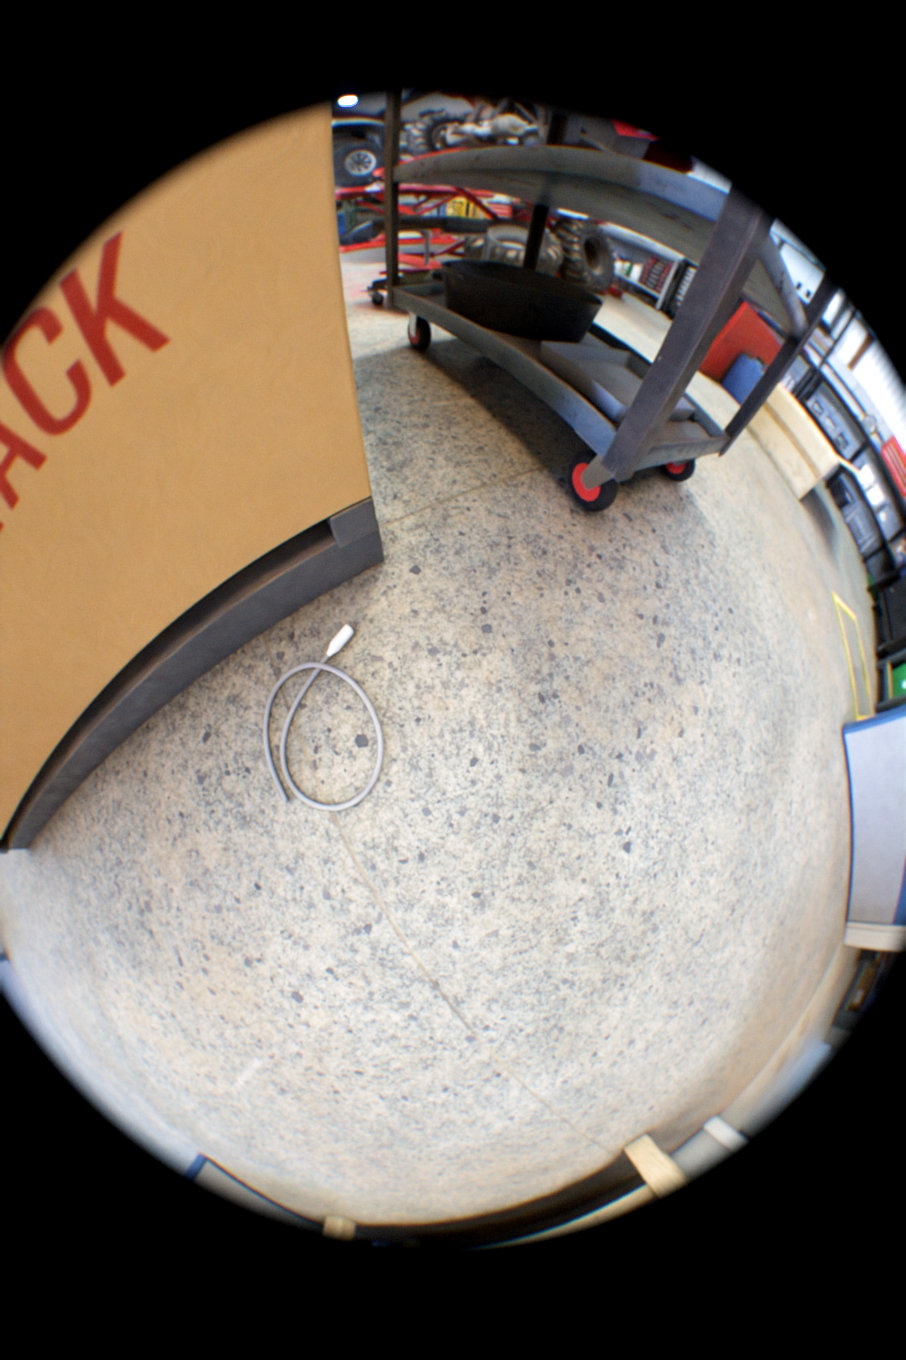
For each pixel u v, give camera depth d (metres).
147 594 0.194
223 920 0.276
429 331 0.534
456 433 0.500
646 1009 0.256
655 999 0.261
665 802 0.352
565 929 0.305
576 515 0.464
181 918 0.264
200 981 0.236
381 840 0.328
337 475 0.240
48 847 0.222
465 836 0.334
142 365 0.066
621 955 0.291
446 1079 0.226
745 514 0.555
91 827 0.270
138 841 0.285
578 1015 0.263
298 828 0.323
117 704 0.262
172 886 0.276
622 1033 0.245
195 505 0.173
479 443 0.495
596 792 0.354
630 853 0.333
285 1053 0.217
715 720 0.388
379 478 0.458
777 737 0.387
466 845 0.332
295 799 0.332
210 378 0.106
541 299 0.319
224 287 0.062
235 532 0.220
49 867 0.208
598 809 0.348
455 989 0.279
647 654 0.407
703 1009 0.238
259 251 0.054
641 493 0.501
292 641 0.381
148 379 0.076
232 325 0.086
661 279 1.295
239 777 0.332
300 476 0.217
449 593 0.410
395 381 0.550
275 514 0.234
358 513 0.296
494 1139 0.164
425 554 0.423
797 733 0.393
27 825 0.178
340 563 0.366
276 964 0.268
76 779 0.267
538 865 0.328
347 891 0.308
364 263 1.171
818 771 0.371
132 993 0.183
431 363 0.583
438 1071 0.231
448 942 0.298
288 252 0.063
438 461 0.475
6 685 0.085
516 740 0.366
